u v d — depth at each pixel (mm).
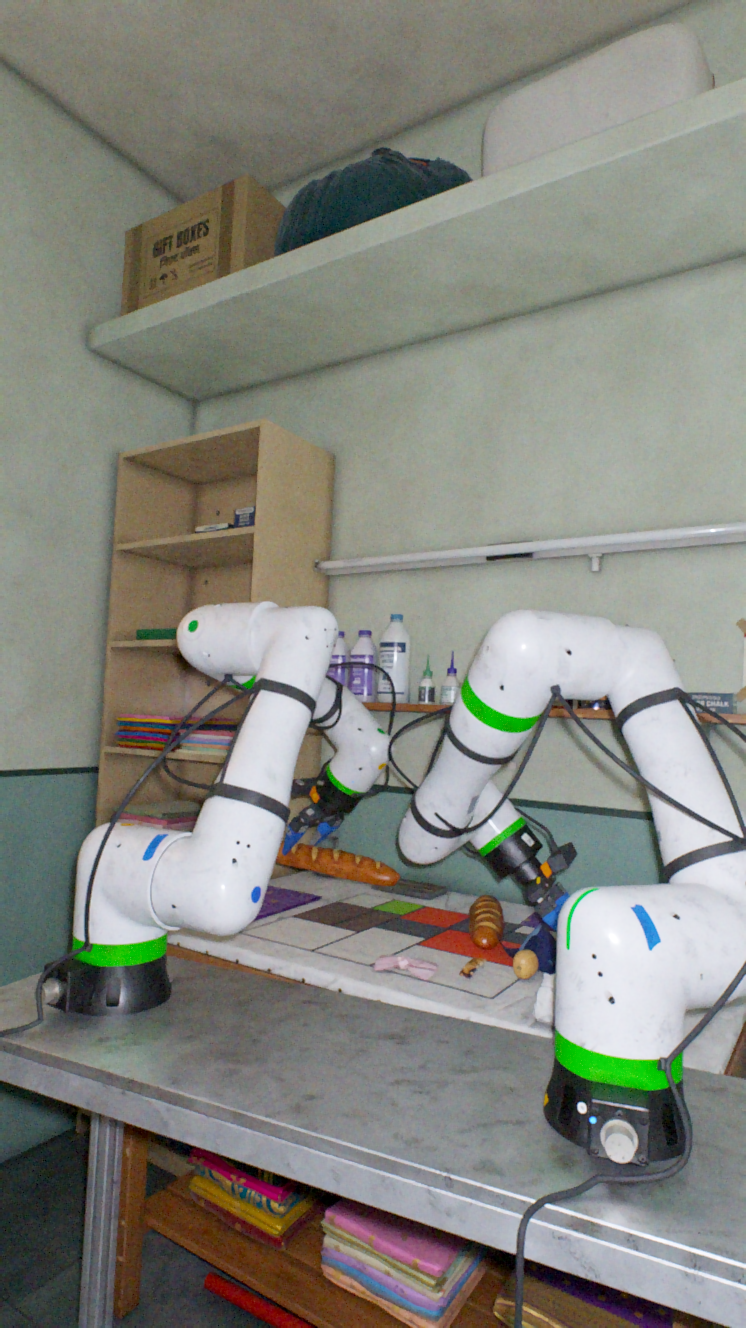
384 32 1915
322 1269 1468
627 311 1832
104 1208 1290
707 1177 732
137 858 1049
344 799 1599
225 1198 1586
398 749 2095
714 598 1679
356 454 2246
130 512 2365
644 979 773
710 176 1458
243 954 1404
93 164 2295
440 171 1769
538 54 1959
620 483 1811
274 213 2104
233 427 2085
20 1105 2112
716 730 1658
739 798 1624
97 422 2312
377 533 2185
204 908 989
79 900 1086
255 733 1103
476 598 1998
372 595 2179
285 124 2229
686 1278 631
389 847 2088
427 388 2127
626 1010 772
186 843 1052
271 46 1970
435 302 1941
